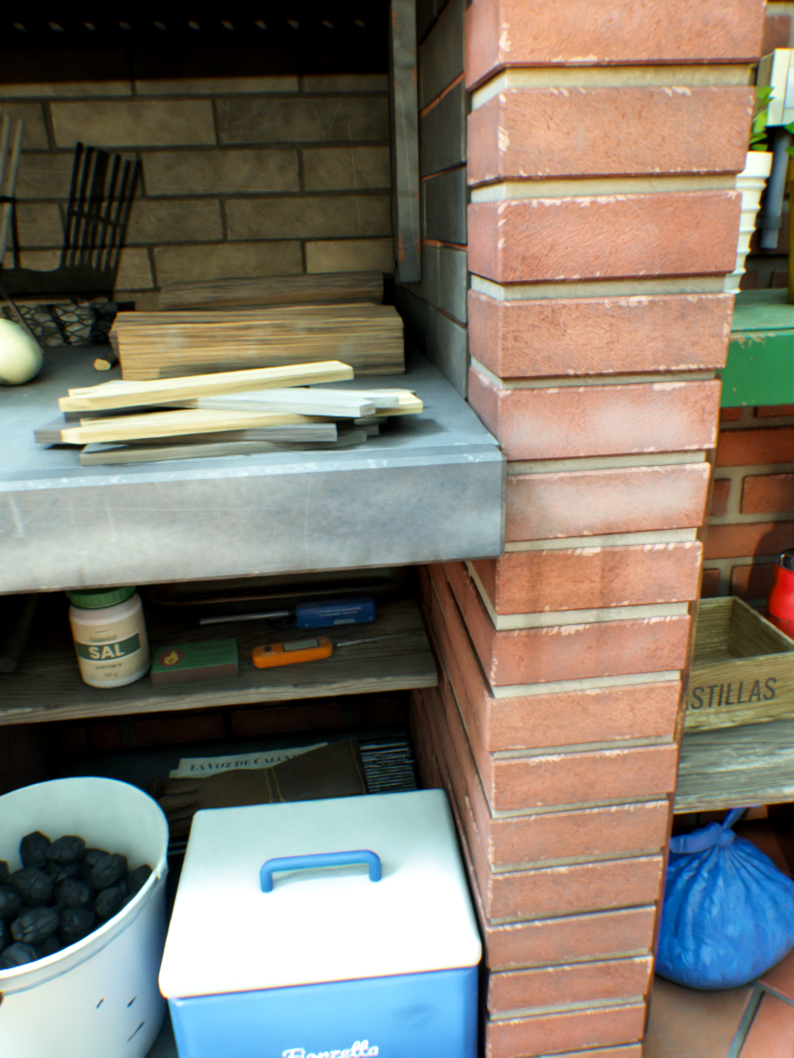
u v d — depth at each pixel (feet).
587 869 2.561
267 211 3.896
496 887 2.548
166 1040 3.182
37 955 2.772
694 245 1.876
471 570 2.549
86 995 2.718
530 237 1.828
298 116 3.756
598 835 2.517
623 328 1.929
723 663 3.273
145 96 3.666
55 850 3.240
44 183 3.739
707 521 2.543
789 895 3.619
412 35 2.745
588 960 2.738
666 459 2.090
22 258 3.842
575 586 2.180
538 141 1.758
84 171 3.739
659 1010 3.513
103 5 3.512
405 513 1.887
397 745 4.895
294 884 2.855
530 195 1.814
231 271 3.973
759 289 3.465
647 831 2.531
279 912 2.741
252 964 2.556
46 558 1.824
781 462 3.768
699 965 3.444
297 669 3.326
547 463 2.057
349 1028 2.667
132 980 2.886
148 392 1.941
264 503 1.837
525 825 2.472
